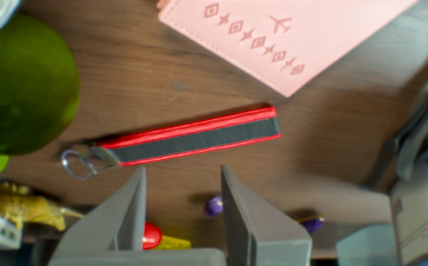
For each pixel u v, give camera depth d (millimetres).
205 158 292
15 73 132
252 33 175
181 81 219
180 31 174
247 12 164
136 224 160
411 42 195
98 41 190
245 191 159
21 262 2497
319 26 171
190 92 227
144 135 259
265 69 196
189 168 304
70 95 156
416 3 172
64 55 154
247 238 130
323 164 307
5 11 52
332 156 296
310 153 291
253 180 325
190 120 250
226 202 174
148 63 205
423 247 275
